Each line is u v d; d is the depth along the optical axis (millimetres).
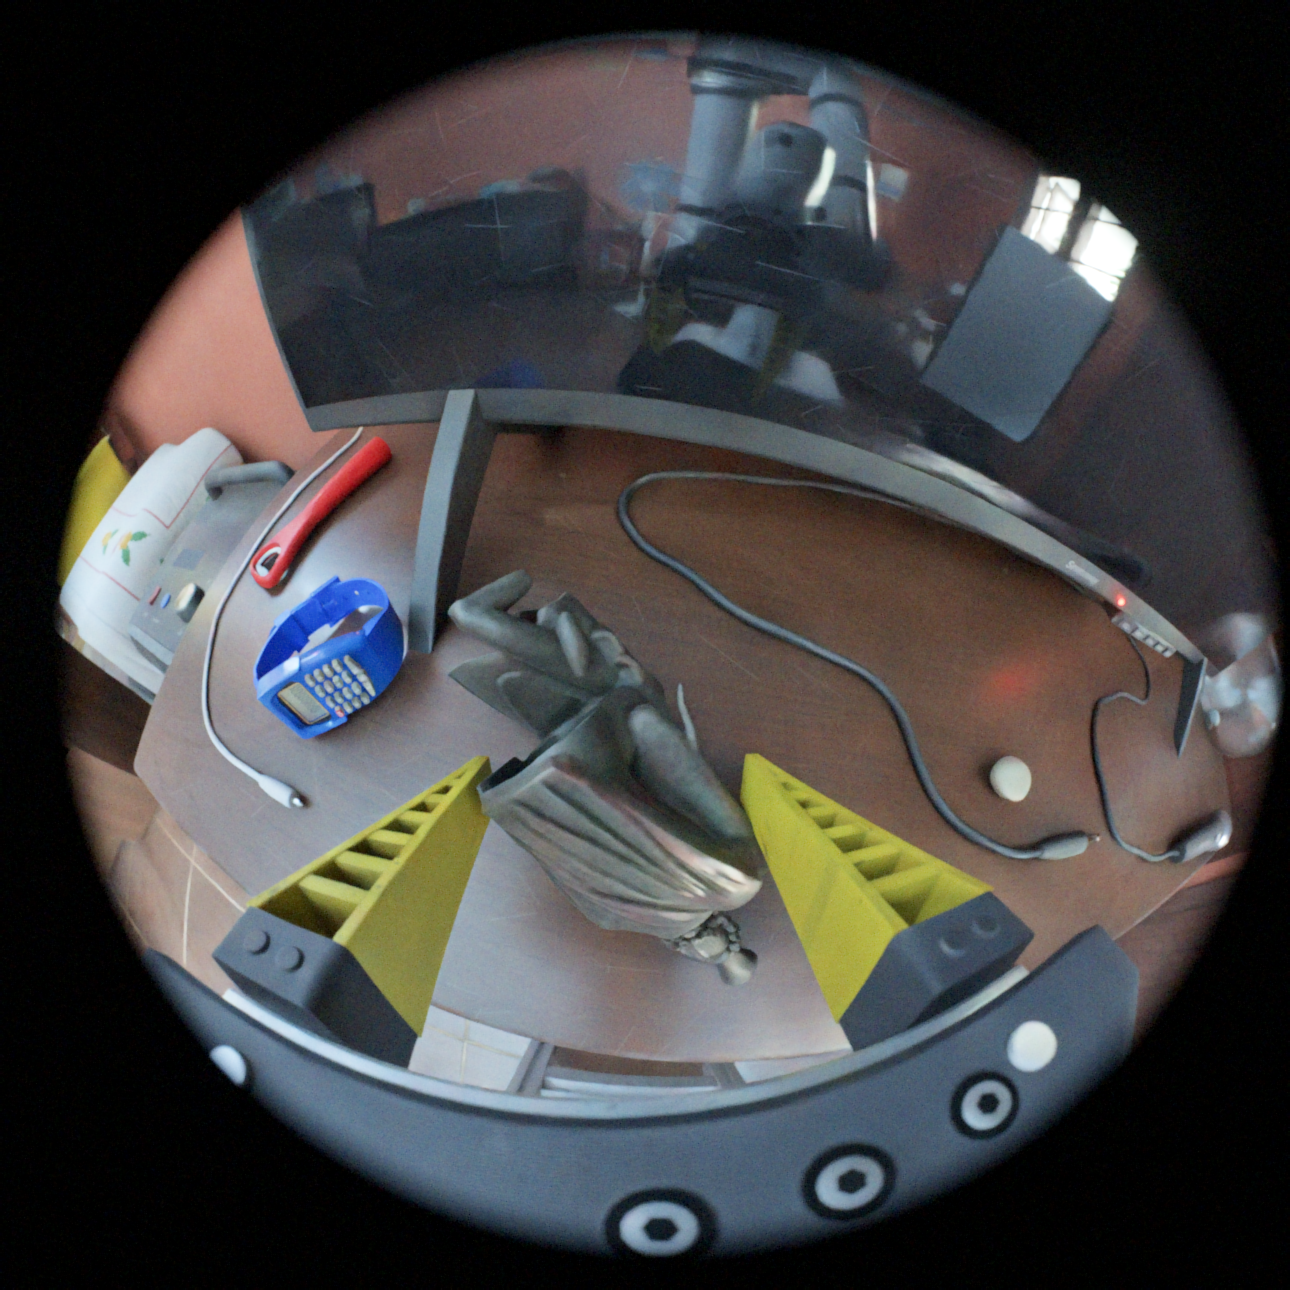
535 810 80
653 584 188
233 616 147
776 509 229
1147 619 156
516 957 103
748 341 110
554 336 115
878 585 208
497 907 111
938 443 125
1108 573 143
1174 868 112
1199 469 59
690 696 161
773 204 65
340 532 186
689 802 101
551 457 233
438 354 118
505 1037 406
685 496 224
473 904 110
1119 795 151
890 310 87
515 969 101
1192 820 135
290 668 102
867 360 106
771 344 110
